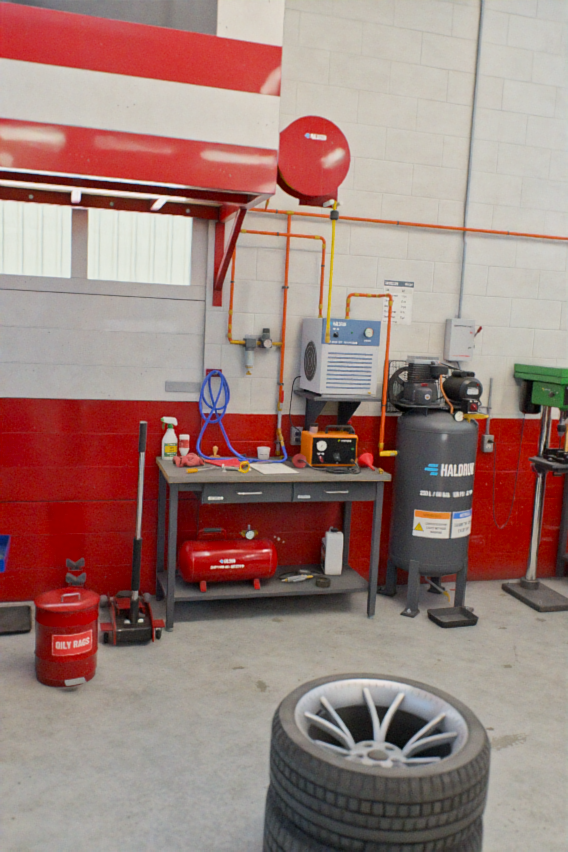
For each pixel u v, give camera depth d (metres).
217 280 4.566
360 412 5.034
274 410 4.869
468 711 2.450
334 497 4.461
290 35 4.573
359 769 2.097
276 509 4.966
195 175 3.416
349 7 4.646
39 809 2.701
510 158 5.078
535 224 5.197
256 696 3.601
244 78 3.416
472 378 4.716
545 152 5.143
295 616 4.620
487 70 4.948
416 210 4.946
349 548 5.149
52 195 4.295
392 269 4.957
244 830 2.644
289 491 4.379
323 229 4.794
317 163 3.738
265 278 4.735
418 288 5.026
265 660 3.993
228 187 3.463
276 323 4.794
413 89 4.829
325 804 2.111
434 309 5.078
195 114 3.380
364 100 4.752
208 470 4.339
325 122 3.721
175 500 4.202
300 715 2.409
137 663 3.883
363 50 4.706
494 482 5.389
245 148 3.460
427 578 5.347
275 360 4.826
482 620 4.709
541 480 5.111
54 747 3.092
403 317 5.023
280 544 5.008
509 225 5.144
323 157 3.742
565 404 4.826
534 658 4.188
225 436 4.721
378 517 4.558
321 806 2.123
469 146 4.986
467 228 5.009
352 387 4.537
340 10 4.634
